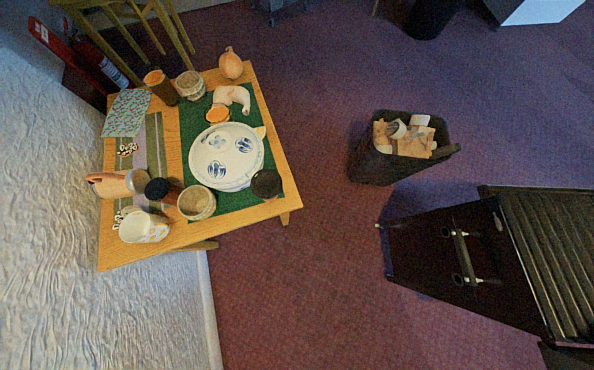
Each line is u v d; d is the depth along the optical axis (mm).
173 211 538
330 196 1299
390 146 886
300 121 1547
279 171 575
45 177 463
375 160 943
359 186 1320
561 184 1280
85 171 571
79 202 525
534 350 960
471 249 571
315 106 1602
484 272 531
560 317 402
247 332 1025
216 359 933
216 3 2232
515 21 1769
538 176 1306
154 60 1887
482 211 542
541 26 1896
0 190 379
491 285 511
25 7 1685
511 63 1717
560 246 446
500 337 984
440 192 1285
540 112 1506
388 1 2139
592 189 517
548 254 444
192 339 822
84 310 459
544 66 1690
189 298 893
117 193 500
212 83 724
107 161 607
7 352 327
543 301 411
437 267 697
